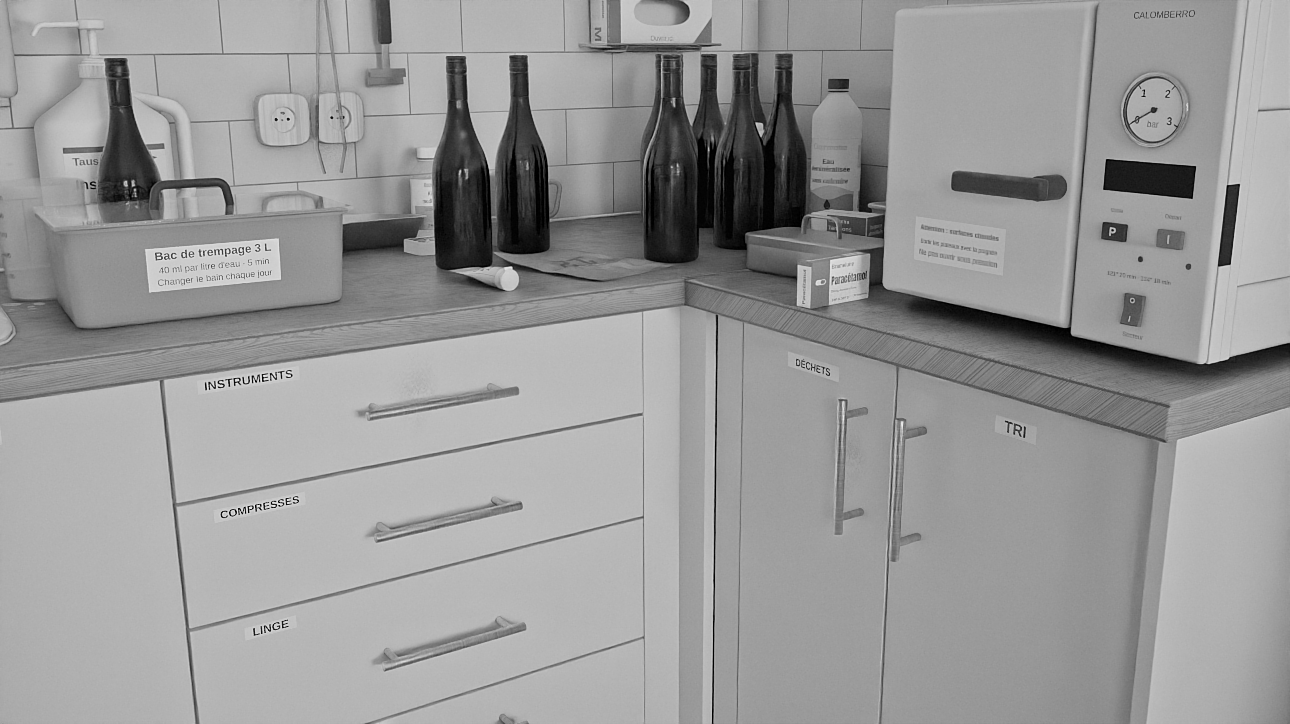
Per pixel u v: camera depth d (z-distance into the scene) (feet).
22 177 5.684
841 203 6.568
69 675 4.419
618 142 7.436
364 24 6.426
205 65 6.030
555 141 7.195
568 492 5.471
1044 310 4.145
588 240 6.539
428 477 5.065
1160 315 3.779
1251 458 3.801
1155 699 3.776
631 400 5.561
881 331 4.422
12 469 4.173
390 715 5.223
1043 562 4.113
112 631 4.472
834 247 5.190
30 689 4.353
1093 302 3.977
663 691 6.039
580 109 7.244
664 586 5.904
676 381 5.690
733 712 5.824
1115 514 3.844
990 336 4.300
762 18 7.787
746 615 5.611
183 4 5.917
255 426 4.613
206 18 5.988
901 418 4.419
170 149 5.562
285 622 4.841
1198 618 3.820
